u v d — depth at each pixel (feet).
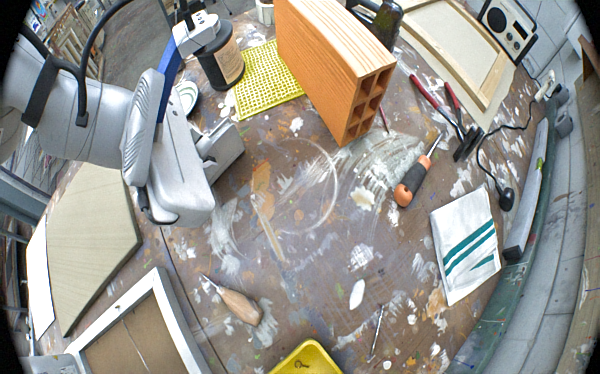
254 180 1.145
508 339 0.648
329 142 1.215
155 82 0.455
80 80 0.279
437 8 1.822
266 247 1.048
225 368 0.869
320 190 1.134
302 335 0.931
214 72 1.167
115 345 0.804
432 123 1.282
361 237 1.067
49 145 0.266
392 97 1.329
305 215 1.096
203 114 1.272
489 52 1.671
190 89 1.288
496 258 1.004
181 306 0.946
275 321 0.948
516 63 1.649
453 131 1.274
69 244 0.925
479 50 1.637
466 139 1.049
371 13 1.624
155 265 0.998
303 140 1.216
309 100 1.299
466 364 0.736
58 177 3.390
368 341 0.920
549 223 0.810
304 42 0.972
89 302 0.849
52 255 0.879
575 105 0.852
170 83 0.539
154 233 1.049
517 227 0.994
